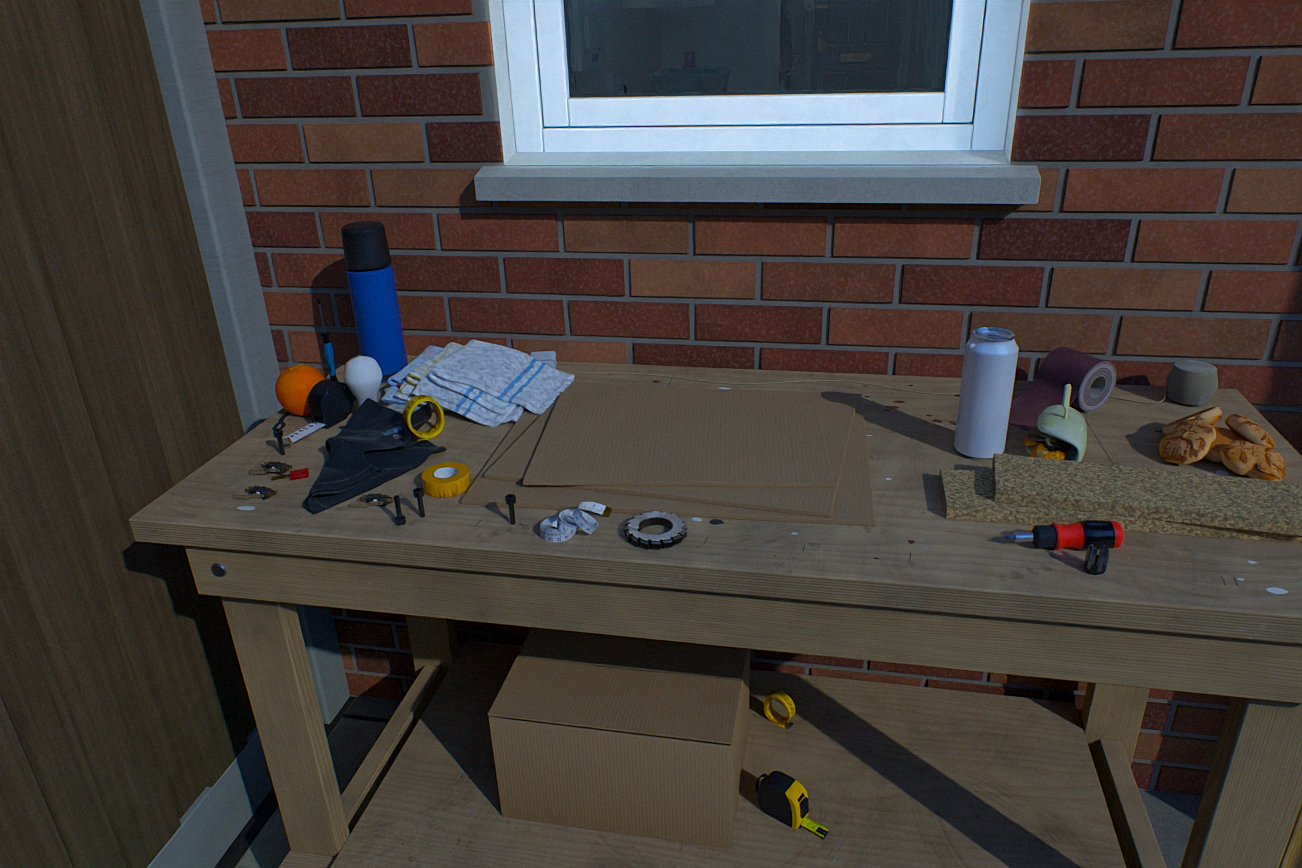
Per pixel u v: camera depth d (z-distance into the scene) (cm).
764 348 157.8
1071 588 97.4
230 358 168.7
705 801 141.4
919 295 148.6
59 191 129.7
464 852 145.8
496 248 159.5
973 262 145.2
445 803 154.9
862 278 149.2
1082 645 100.3
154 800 155.2
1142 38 127.6
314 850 147.9
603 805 146.1
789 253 149.9
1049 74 131.7
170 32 145.5
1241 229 135.3
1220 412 124.6
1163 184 134.8
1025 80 132.6
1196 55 127.6
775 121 148.4
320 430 140.8
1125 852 148.2
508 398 142.5
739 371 157.6
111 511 143.8
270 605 127.0
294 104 155.8
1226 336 142.0
